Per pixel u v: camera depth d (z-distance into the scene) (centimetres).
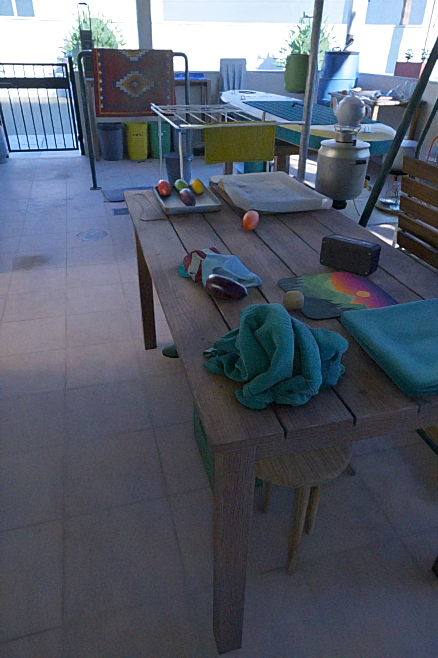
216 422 80.1
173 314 111.1
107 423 187.3
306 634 122.6
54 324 250.7
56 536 145.2
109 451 174.8
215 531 99.7
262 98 390.5
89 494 158.4
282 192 189.9
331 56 567.5
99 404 196.9
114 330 246.4
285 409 83.2
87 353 228.3
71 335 241.8
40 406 195.4
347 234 157.9
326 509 154.6
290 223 166.6
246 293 114.7
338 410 83.1
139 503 155.6
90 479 163.7
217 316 110.6
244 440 77.2
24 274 302.1
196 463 170.3
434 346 94.5
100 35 984.6
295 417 81.4
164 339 239.6
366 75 585.0
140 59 421.8
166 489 160.5
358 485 163.0
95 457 172.2
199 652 118.7
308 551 142.0
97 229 373.7
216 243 149.7
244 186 198.4
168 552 141.1
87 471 166.7
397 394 87.1
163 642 120.5
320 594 131.2
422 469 169.5
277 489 161.0
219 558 99.1
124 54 417.6
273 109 328.7
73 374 214.0
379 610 128.0
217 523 96.2
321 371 88.7
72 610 126.9
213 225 163.9
